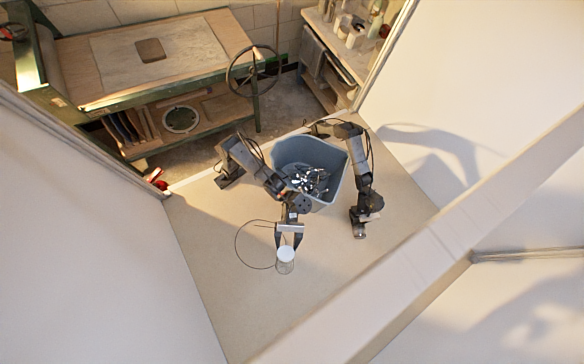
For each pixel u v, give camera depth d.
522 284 0.808
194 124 1.865
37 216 0.390
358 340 0.149
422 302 1.038
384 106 1.247
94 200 0.571
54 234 0.405
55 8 1.288
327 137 1.345
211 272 0.980
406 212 1.217
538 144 0.246
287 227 0.689
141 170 1.954
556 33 0.606
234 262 1.008
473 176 0.988
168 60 1.386
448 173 1.090
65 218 0.448
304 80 2.450
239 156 0.741
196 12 1.621
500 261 1.019
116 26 1.465
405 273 0.171
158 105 1.879
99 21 1.433
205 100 1.987
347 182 1.247
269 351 0.141
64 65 1.282
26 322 0.294
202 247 1.017
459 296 0.962
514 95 0.741
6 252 0.314
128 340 0.445
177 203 1.084
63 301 0.357
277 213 1.125
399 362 0.815
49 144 0.515
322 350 0.145
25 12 1.148
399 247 0.180
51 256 0.377
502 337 0.661
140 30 1.469
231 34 1.566
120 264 0.541
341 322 0.153
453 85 0.889
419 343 0.844
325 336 0.148
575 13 0.565
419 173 1.249
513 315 0.709
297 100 2.506
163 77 1.331
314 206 1.020
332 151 1.059
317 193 1.111
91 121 1.973
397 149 1.311
